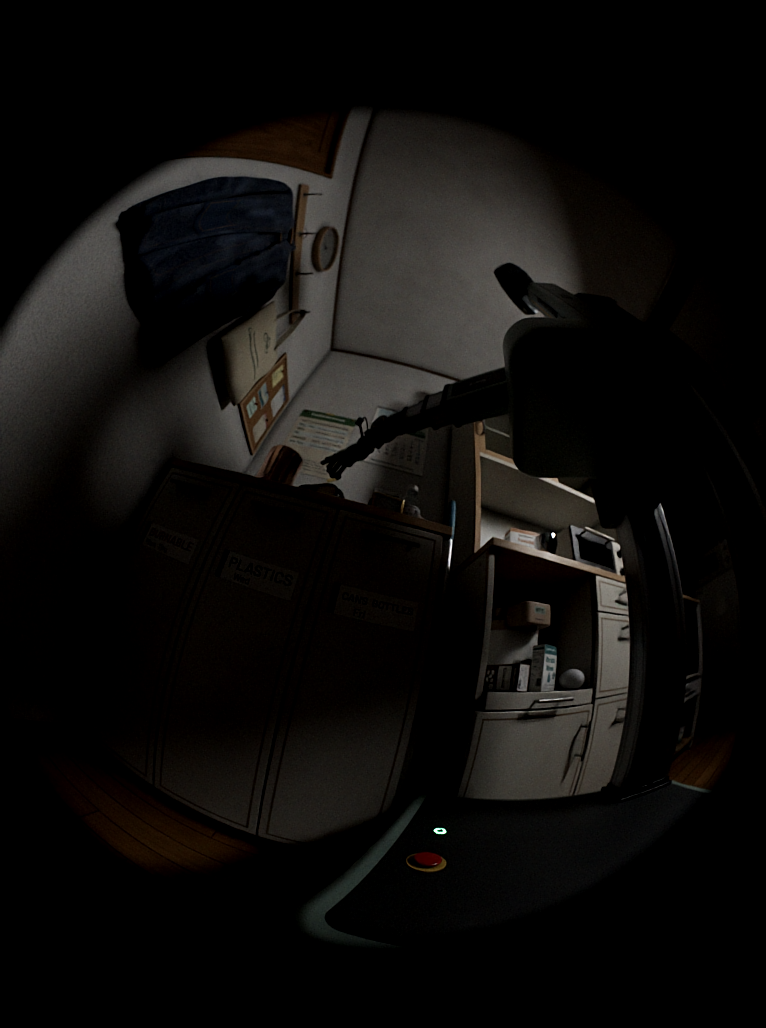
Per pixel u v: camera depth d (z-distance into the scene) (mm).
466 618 694
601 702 488
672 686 223
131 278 202
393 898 66
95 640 355
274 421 1256
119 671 347
